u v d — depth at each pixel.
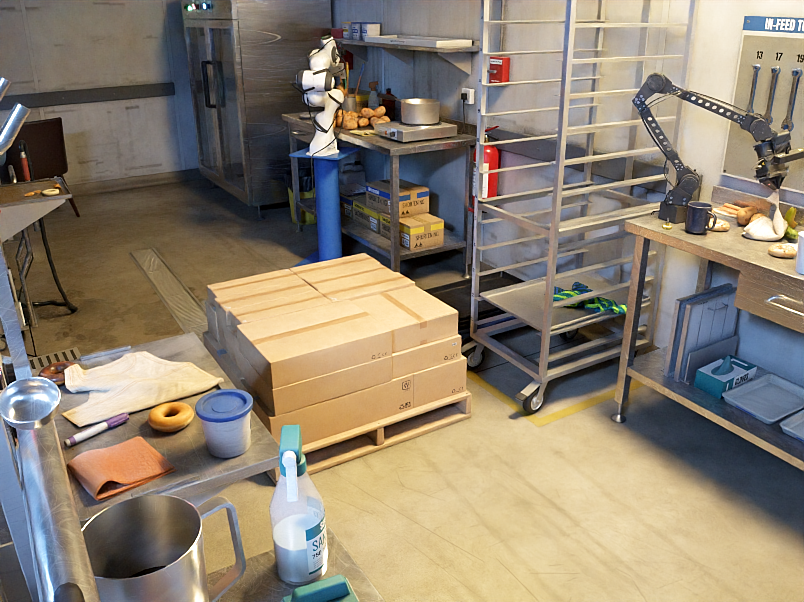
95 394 1.518
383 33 4.877
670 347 2.713
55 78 6.113
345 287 3.039
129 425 1.411
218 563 2.210
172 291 4.332
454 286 3.870
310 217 5.584
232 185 5.884
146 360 1.664
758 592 2.068
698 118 2.879
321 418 2.610
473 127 4.185
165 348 1.729
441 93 4.435
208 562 2.214
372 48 5.055
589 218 2.801
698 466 2.654
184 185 6.872
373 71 5.113
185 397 1.512
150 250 5.064
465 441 2.830
